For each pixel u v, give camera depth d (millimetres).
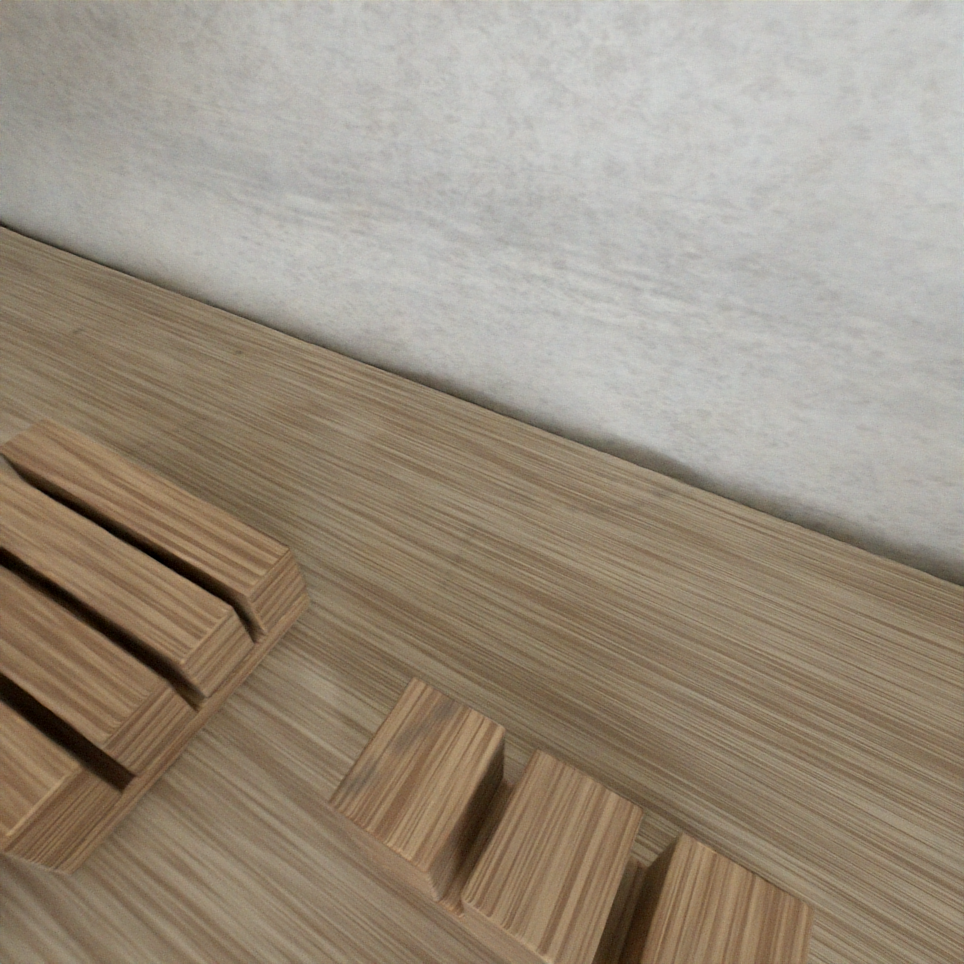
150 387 265
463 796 118
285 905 139
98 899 141
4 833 123
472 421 247
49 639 152
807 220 164
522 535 208
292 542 208
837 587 193
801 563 199
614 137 175
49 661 148
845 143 149
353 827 120
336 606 191
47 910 140
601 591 193
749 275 181
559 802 117
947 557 208
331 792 155
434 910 138
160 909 139
